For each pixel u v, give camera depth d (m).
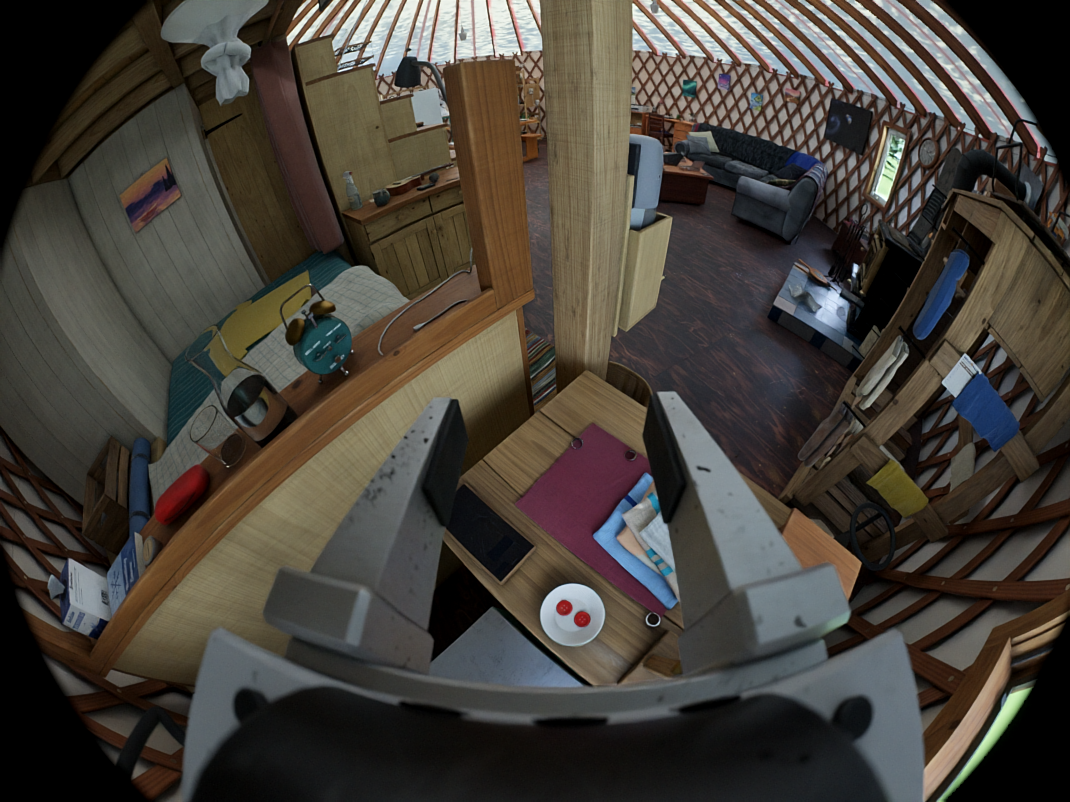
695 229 2.925
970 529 0.433
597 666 0.344
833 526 1.046
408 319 0.576
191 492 0.328
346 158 1.500
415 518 0.066
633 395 1.309
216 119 0.939
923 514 0.592
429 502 0.074
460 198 1.914
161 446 0.878
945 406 1.132
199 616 0.340
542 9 0.237
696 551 0.060
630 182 0.455
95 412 0.536
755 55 2.723
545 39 0.275
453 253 2.150
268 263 1.922
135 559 0.239
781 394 1.627
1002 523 0.273
